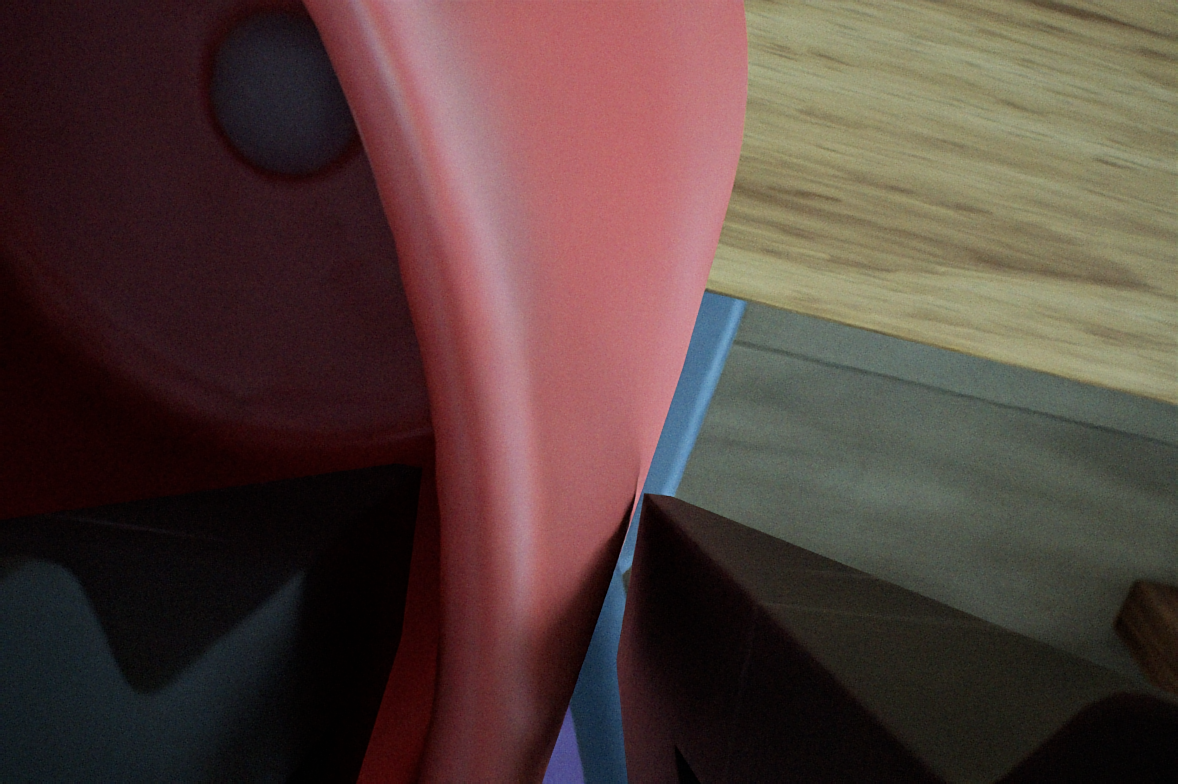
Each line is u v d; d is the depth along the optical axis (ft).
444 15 0.263
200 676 0.220
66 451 0.602
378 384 0.602
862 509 3.922
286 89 0.570
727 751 0.296
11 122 0.614
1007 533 3.997
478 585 0.272
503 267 0.264
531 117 0.288
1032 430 3.897
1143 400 3.903
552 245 0.286
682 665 0.332
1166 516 4.034
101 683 0.181
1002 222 0.901
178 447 0.616
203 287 0.610
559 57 0.312
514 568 0.271
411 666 0.456
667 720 0.338
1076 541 4.029
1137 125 0.889
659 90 0.386
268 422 0.617
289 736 0.282
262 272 0.601
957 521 3.967
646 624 0.364
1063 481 3.960
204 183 0.597
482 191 0.261
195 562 0.265
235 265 0.603
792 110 0.863
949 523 3.966
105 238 0.615
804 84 0.858
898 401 3.825
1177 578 4.106
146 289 0.616
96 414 0.617
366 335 0.597
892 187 0.886
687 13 0.432
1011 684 0.257
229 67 0.575
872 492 3.908
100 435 0.611
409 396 0.600
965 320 0.921
